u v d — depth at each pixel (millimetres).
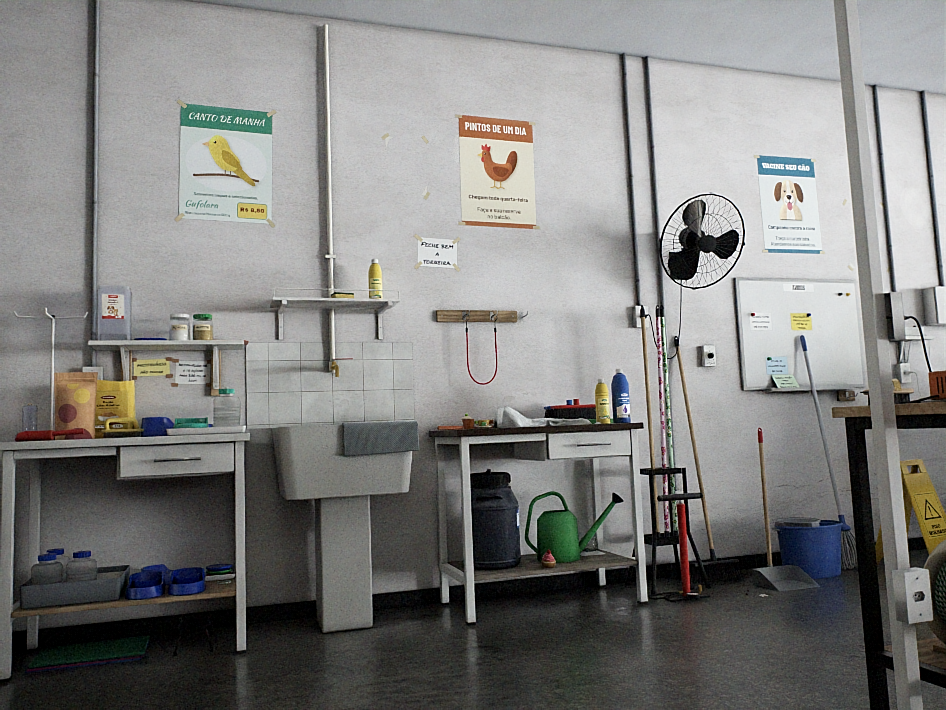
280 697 2499
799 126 4783
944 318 4848
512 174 4150
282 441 3157
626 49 4384
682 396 4324
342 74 3922
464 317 3951
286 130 3804
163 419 3312
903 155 5019
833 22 4175
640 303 4281
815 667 2584
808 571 3992
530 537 3963
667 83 4519
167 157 3619
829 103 4876
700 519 4276
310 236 3784
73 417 3030
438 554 3808
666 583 4021
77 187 3486
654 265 4360
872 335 1940
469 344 3974
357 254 3846
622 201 4342
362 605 3340
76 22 3561
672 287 4381
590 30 4157
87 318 3441
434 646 3019
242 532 3075
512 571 3449
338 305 3662
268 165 3757
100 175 3521
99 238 3492
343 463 3214
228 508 3535
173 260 3578
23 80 3466
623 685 2482
